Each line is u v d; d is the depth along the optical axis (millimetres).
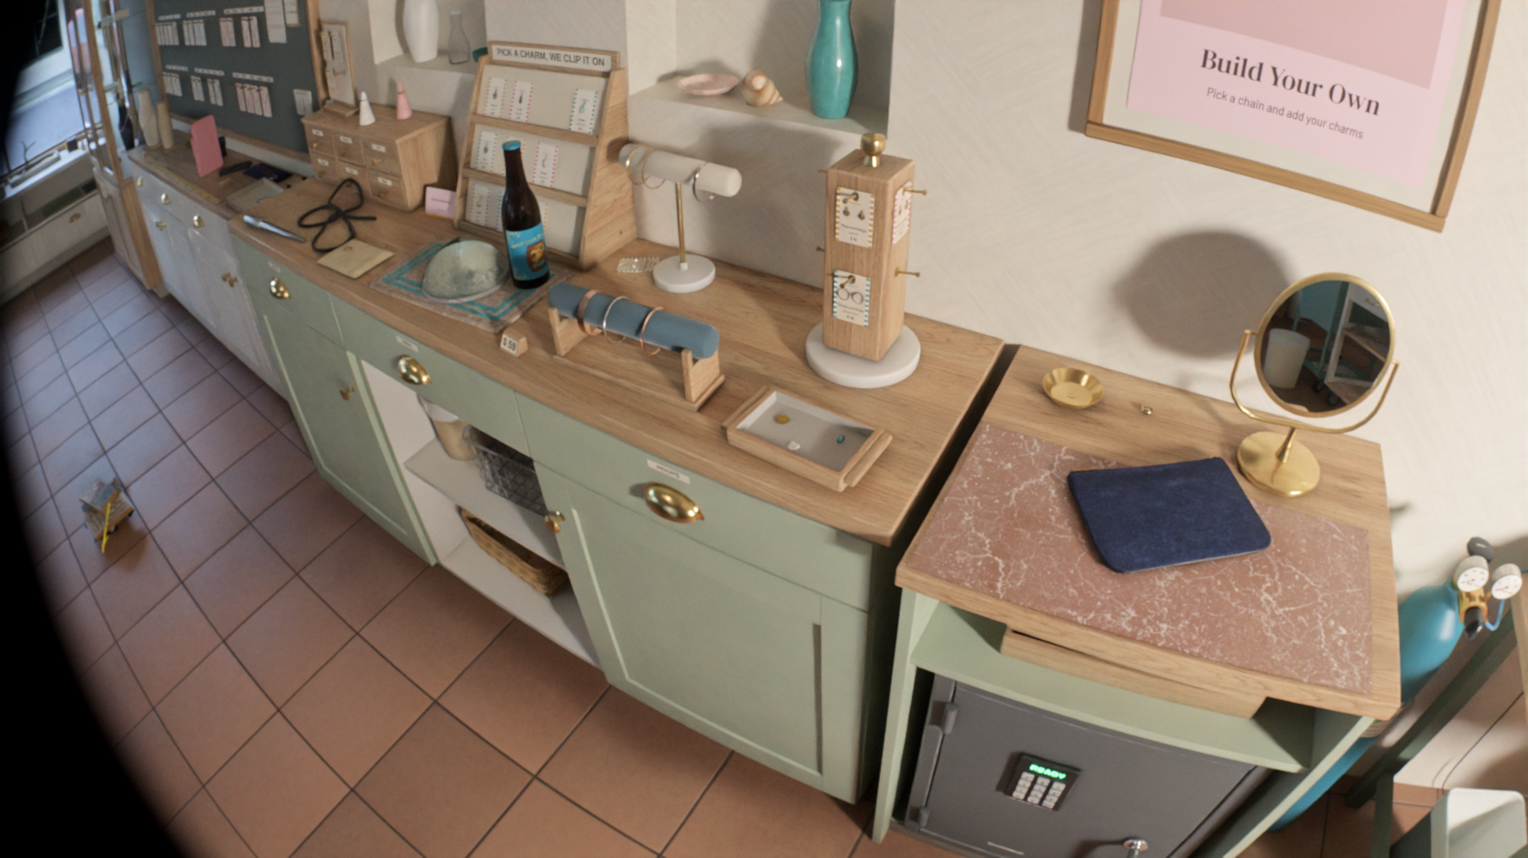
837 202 1033
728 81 1371
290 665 1426
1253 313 1060
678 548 1105
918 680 1095
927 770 1147
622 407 1050
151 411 2081
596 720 1513
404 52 1703
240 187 1953
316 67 1699
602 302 1066
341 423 1601
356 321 1284
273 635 1484
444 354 1172
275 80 1858
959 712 1027
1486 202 835
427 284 1236
